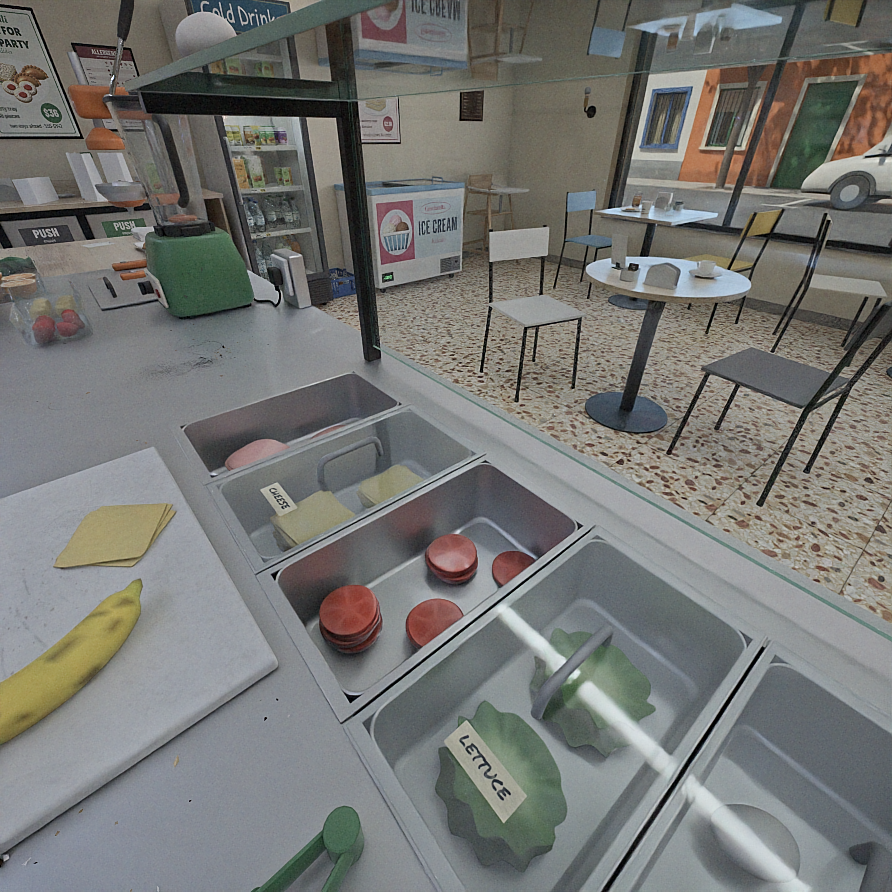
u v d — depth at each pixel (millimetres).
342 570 502
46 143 2853
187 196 922
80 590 408
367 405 814
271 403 737
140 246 1703
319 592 493
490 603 411
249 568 448
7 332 980
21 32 2585
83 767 294
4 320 1043
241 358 867
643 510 517
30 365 840
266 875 262
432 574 555
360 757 309
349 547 494
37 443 628
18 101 2694
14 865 266
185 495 538
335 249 4384
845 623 397
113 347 911
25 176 2860
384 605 519
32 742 306
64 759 298
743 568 448
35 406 714
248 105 554
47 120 2802
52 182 2920
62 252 1643
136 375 806
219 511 511
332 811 262
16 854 270
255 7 2715
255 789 297
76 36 2732
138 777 302
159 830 279
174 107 511
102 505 502
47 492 520
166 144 861
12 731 297
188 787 297
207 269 1019
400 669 360
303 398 772
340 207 4142
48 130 2824
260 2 2719
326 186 4062
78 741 307
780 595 421
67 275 1376
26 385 773
